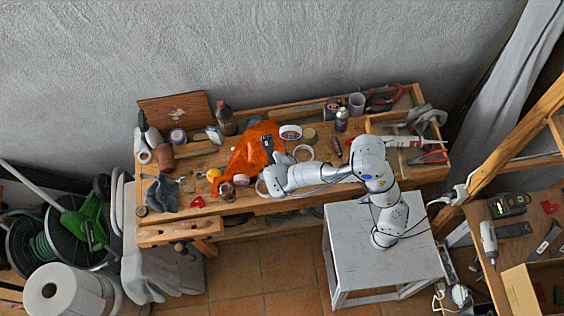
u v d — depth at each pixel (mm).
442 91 2195
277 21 1567
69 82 1701
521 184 2088
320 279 2516
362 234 1732
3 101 1749
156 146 1958
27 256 2099
